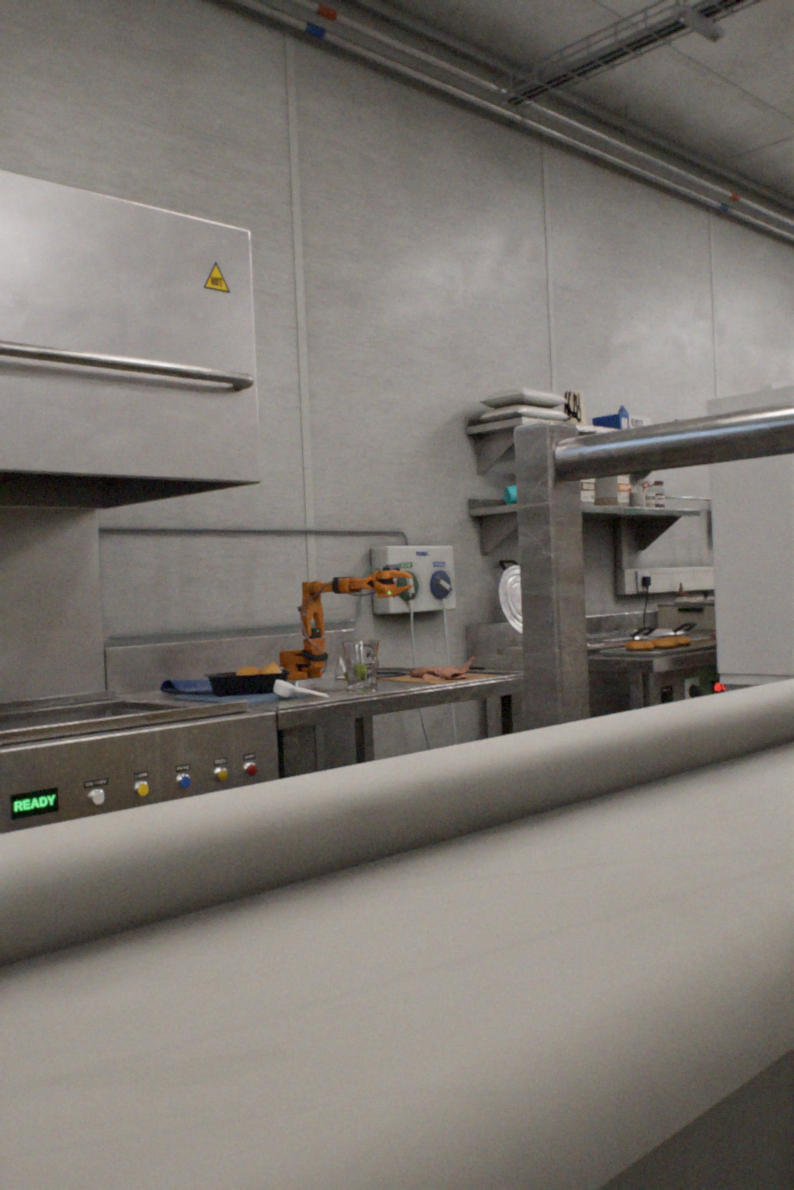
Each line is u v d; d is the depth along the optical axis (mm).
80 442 1897
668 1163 73
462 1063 67
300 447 3149
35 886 67
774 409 451
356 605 3290
